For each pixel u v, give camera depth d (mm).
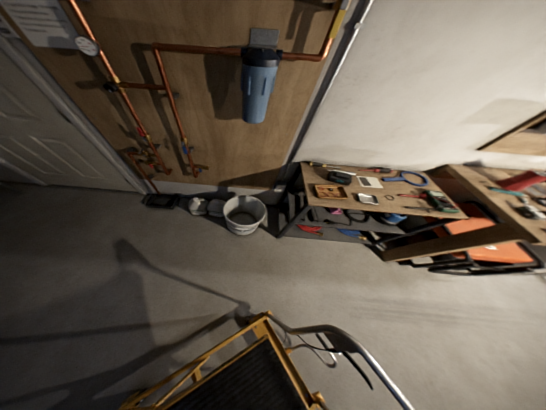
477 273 1183
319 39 570
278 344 926
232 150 1067
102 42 629
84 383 857
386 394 880
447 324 1102
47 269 1214
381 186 979
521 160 962
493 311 1166
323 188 943
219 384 520
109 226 1475
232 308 1106
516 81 639
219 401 497
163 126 948
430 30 540
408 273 1318
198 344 978
